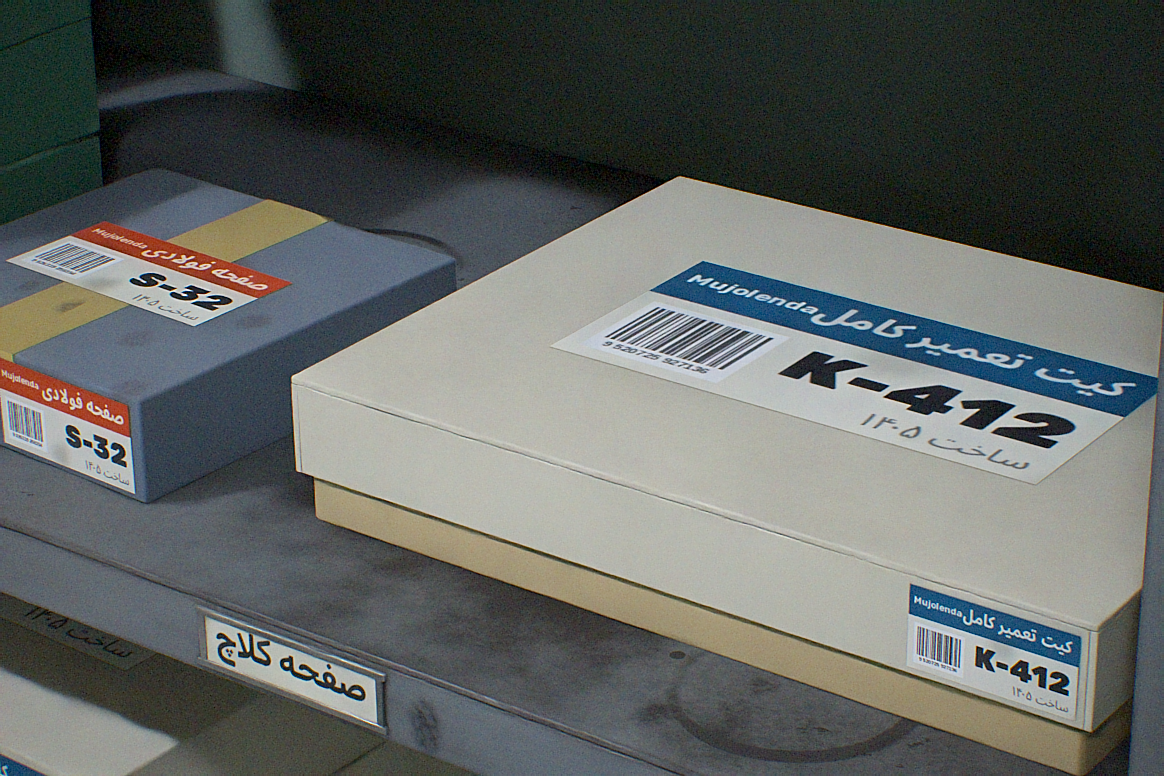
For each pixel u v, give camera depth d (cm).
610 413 113.3
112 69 168.7
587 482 109.5
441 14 158.8
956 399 114.0
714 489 107.5
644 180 152.3
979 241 144.1
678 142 152.6
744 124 149.8
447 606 112.8
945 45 141.4
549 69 155.9
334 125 160.1
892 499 106.7
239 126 160.1
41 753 132.9
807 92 146.9
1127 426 111.8
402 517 116.3
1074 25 137.0
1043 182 140.9
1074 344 118.5
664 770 103.0
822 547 104.1
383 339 119.7
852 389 114.9
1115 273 140.3
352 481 116.7
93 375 120.9
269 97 164.2
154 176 140.9
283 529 118.6
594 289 124.0
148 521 119.3
